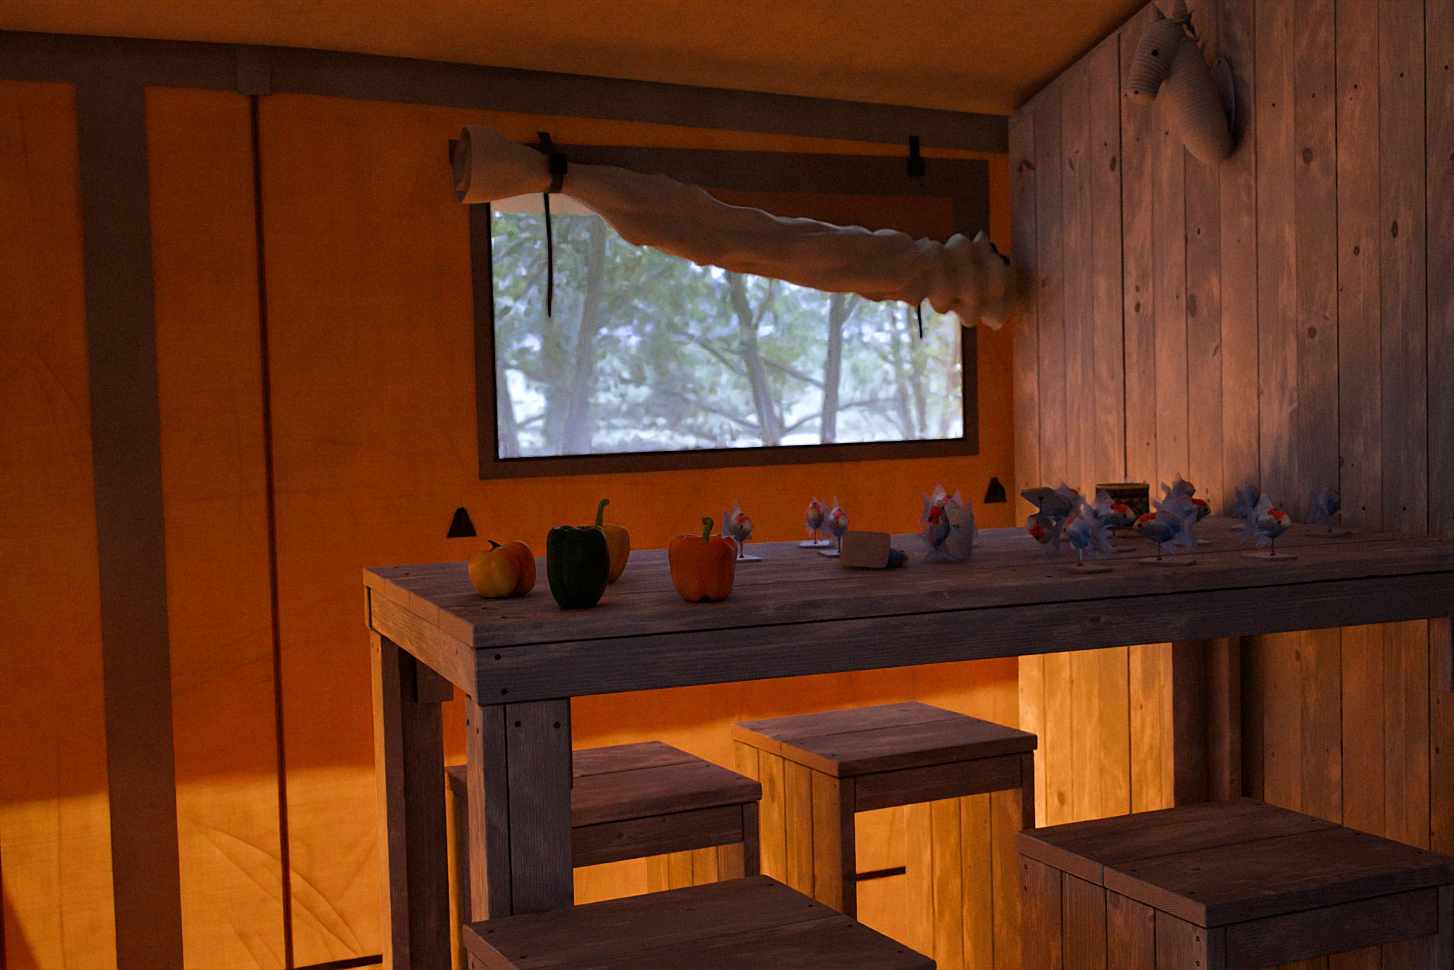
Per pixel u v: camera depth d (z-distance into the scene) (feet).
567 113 11.599
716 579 7.403
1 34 10.081
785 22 11.211
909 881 11.278
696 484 12.111
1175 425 11.529
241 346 10.741
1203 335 11.249
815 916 6.798
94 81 10.309
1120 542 9.545
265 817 10.908
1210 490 11.260
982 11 11.464
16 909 10.292
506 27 10.877
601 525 8.231
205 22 10.365
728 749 12.298
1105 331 12.117
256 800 10.876
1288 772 10.762
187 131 10.557
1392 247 9.843
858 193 12.563
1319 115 10.279
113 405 10.418
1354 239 10.088
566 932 6.685
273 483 10.849
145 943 10.609
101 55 10.321
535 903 7.063
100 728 10.461
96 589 10.423
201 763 10.726
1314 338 10.399
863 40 11.606
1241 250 10.906
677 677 7.226
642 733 11.998
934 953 11.062
